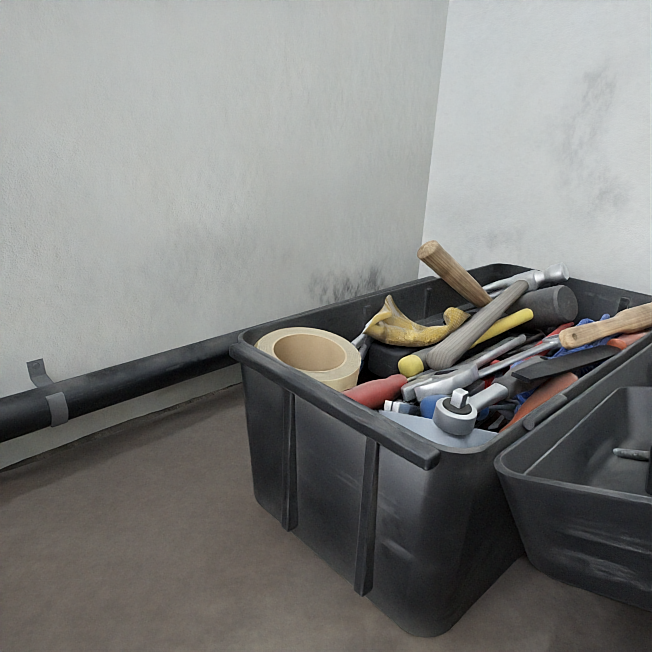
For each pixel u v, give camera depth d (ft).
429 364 1.982
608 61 2.733
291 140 2.686
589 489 0.971
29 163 1.879
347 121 2.929
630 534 0.940
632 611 1.623
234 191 2.527
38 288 2.018
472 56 3.229
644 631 1.560
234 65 2.342
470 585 1.509
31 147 1.870
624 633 1.550
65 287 2.089
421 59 3.226
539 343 2.340
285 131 2.643
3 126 1.794
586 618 1.591
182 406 2.647
